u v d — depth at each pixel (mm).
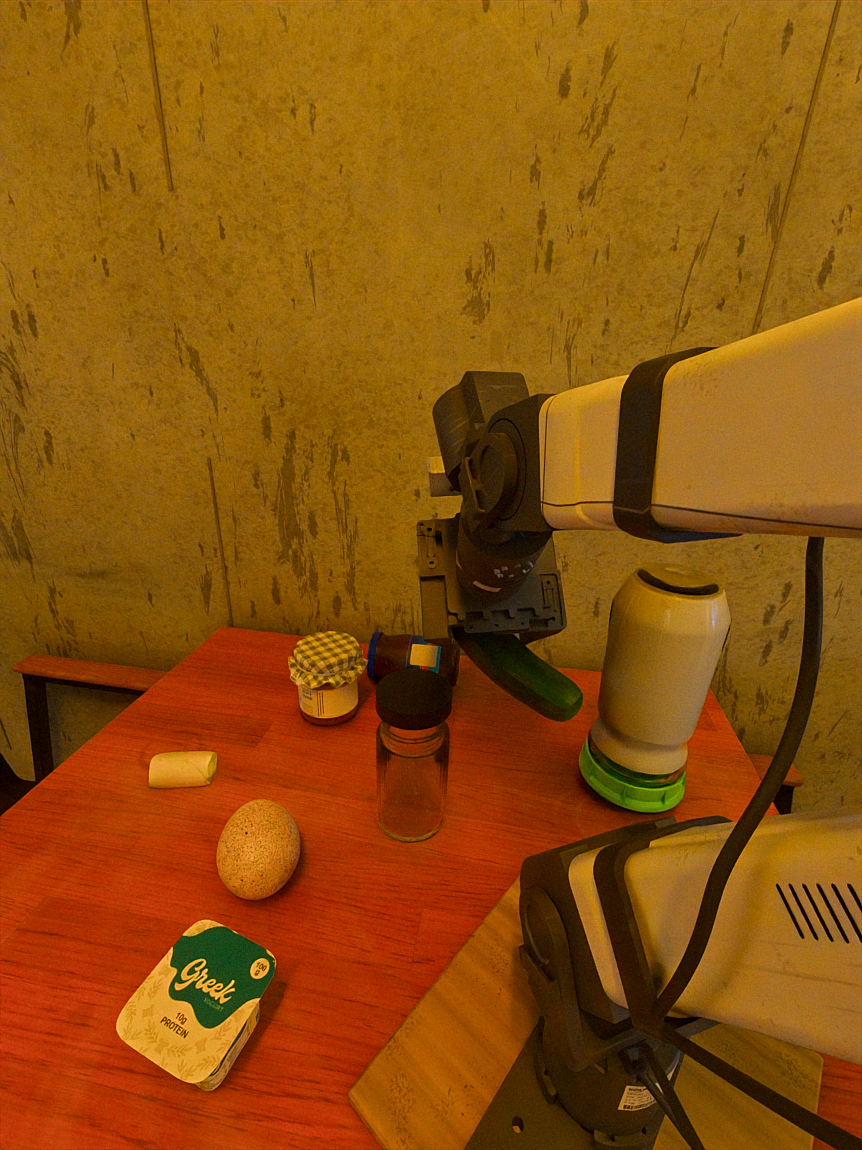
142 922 358
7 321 632
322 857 409
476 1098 273
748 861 147
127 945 344
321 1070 288
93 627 802
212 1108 271
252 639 714
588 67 454
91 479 699
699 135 460
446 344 561
